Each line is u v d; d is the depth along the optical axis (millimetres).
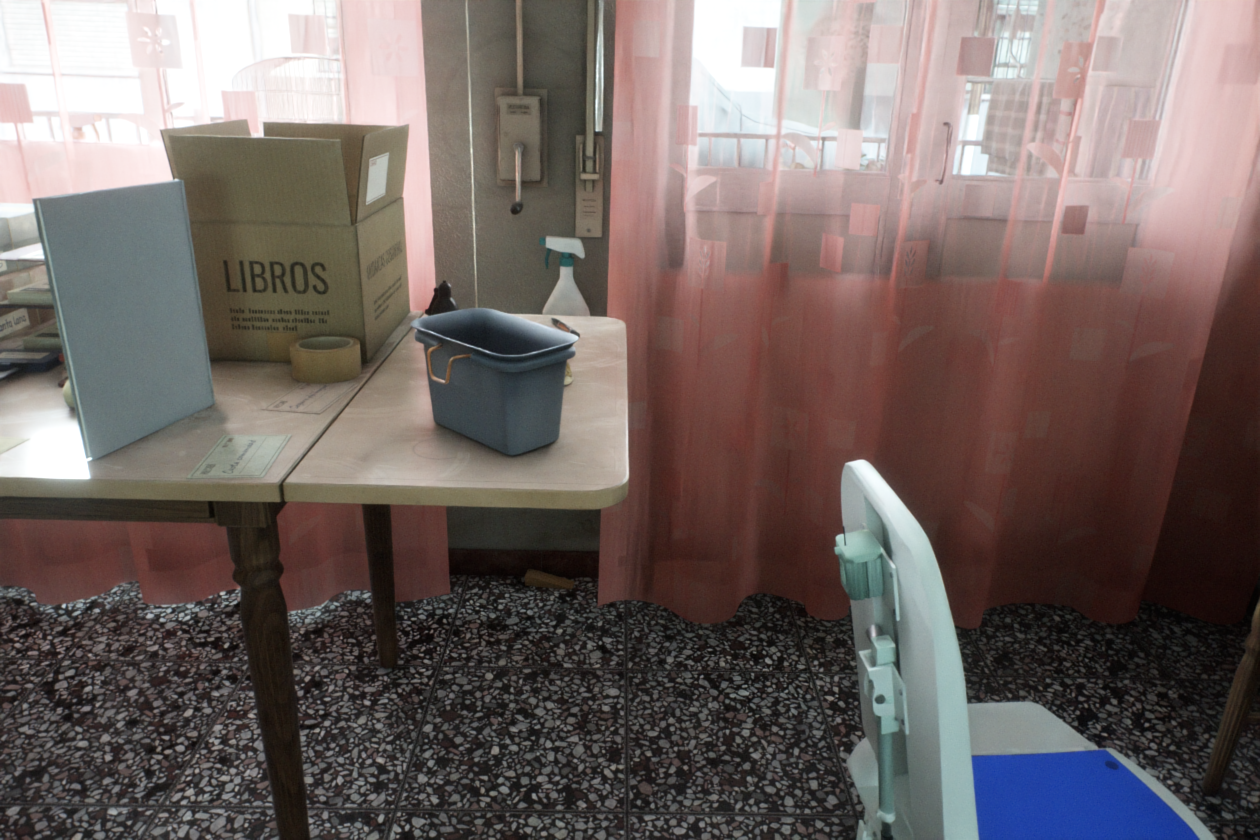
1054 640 2075
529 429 1108
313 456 1089
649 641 2022
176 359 1162
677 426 1955
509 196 1941
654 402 1967
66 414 1191
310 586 2040
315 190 1326
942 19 1842
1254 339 1929
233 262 1370
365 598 2150
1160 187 1800
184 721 1730
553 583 2213
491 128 1890
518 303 2026
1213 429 2022
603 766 1652
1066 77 1648
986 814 1436
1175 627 2141
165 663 1894
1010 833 1400
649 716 1785
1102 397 1965
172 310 1145
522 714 1779
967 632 2094
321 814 1525
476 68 1848
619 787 1604
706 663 1952
